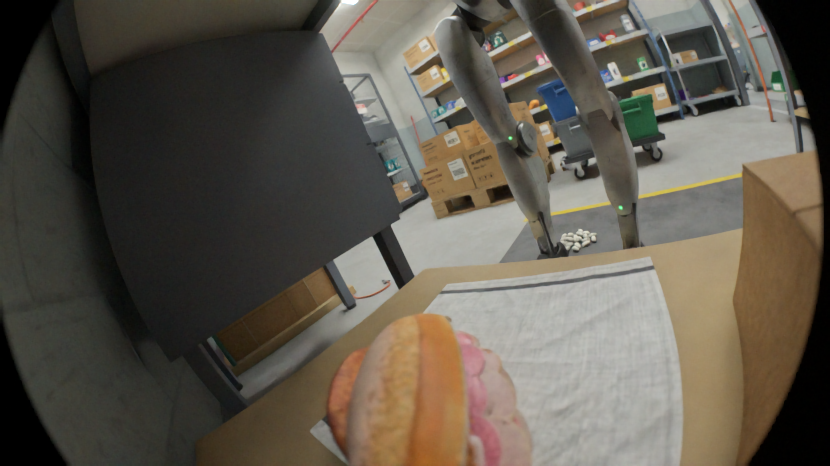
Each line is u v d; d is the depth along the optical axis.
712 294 0.111
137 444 0.085
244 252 0.349
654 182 0.724
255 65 0.382
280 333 0.894
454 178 1.668
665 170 0.748
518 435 0.105
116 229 0.204
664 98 1.385
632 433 0.080
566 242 0.688
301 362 0.704
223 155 0.340
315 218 0.442
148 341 0.286
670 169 0.726
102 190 0.187
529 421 0.138
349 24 2.734
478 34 0.482
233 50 0.348
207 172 0.320
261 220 0.375
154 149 0.255
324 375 0.302
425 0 2.707
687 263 0.164
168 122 0.271
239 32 0.387
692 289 0.135
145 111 0.238
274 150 0.403
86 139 0.213
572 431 0.110
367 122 2.953
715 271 0.124
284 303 0.940
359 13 2.563
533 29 0.317
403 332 0.165
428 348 0.142
